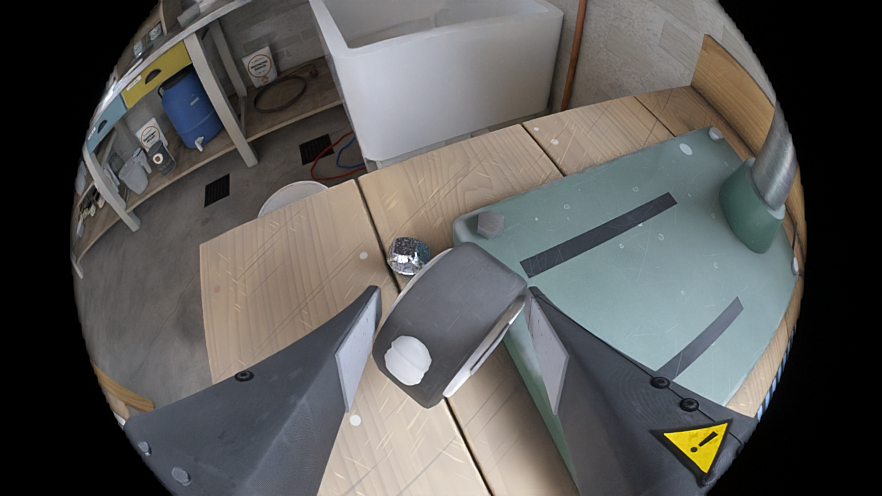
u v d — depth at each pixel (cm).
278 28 156.8
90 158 92.6
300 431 6.1
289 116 152.5
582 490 6.0
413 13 98.9
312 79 168.2
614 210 22.9
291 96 161.7
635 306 19.3
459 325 12.0
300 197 123.6
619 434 5.2
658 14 37.6
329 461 18.6
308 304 24.4
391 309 13.4
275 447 5.1
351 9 89.9
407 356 11.9
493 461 18.4
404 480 18.0
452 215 27.7
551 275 20.8
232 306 24.5
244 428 5.2
